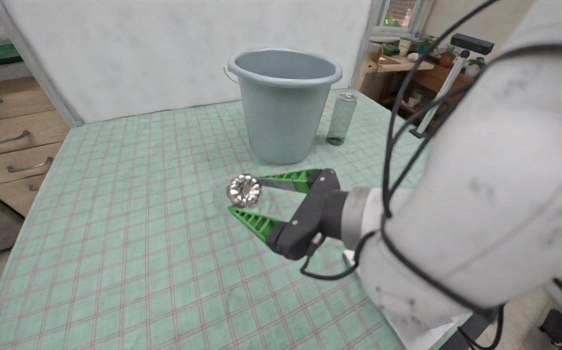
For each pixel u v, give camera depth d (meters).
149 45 0.635
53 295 0.316
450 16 1.751
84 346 0.275
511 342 0.860
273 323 0.325
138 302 0.327
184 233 0.427
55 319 0.293
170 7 0.597
